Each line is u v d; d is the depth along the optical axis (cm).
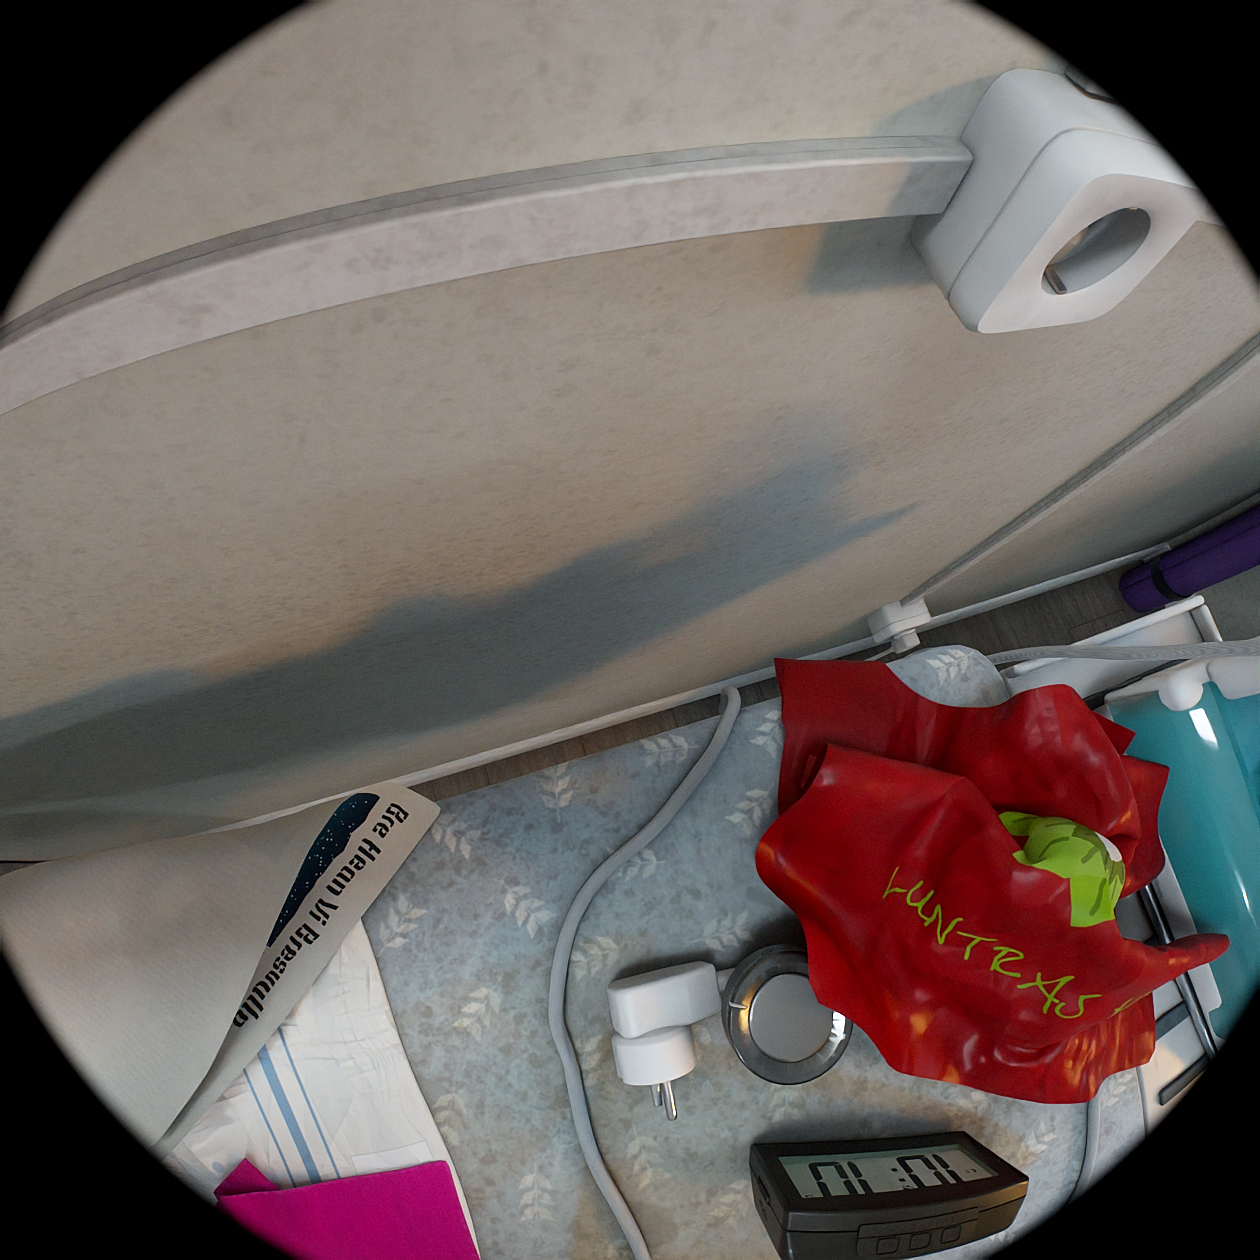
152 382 16.8
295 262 13.8
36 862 85.9
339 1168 25.2
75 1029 22.8
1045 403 38.6
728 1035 25.0
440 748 93.9
